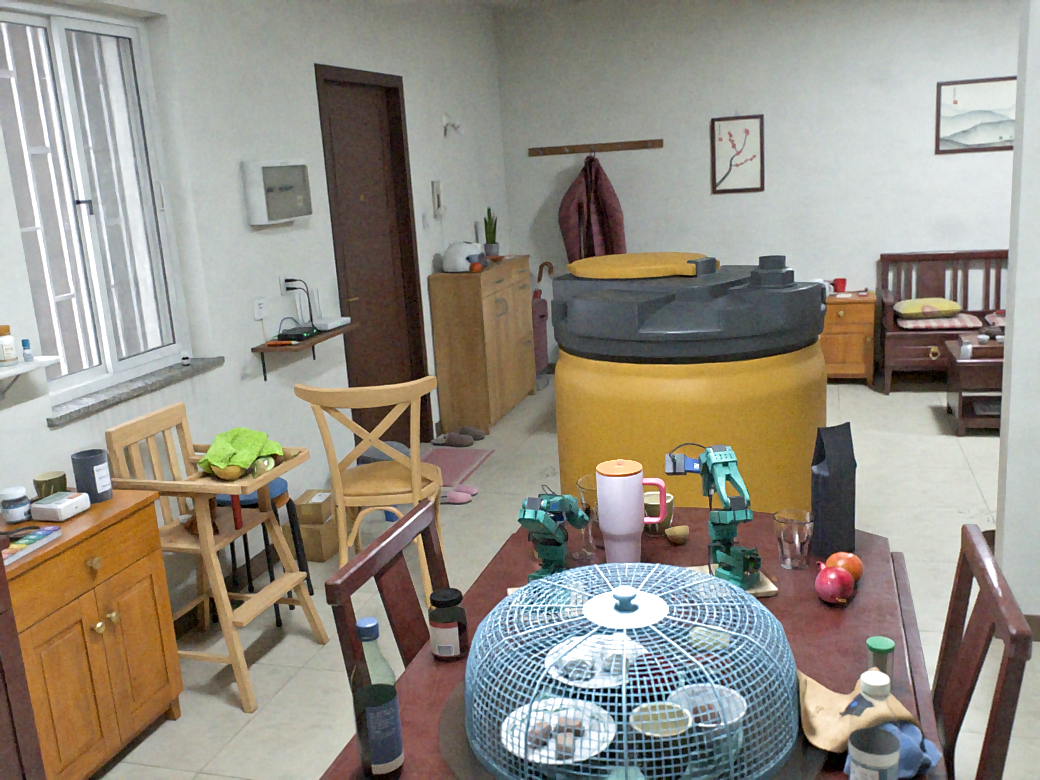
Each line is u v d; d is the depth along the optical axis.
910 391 6.474
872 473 4.952
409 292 5.825
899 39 6.471
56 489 2.860
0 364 2.782
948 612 1.904
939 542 4.067
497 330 6.191
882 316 6.783
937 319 6.376
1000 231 6.570
